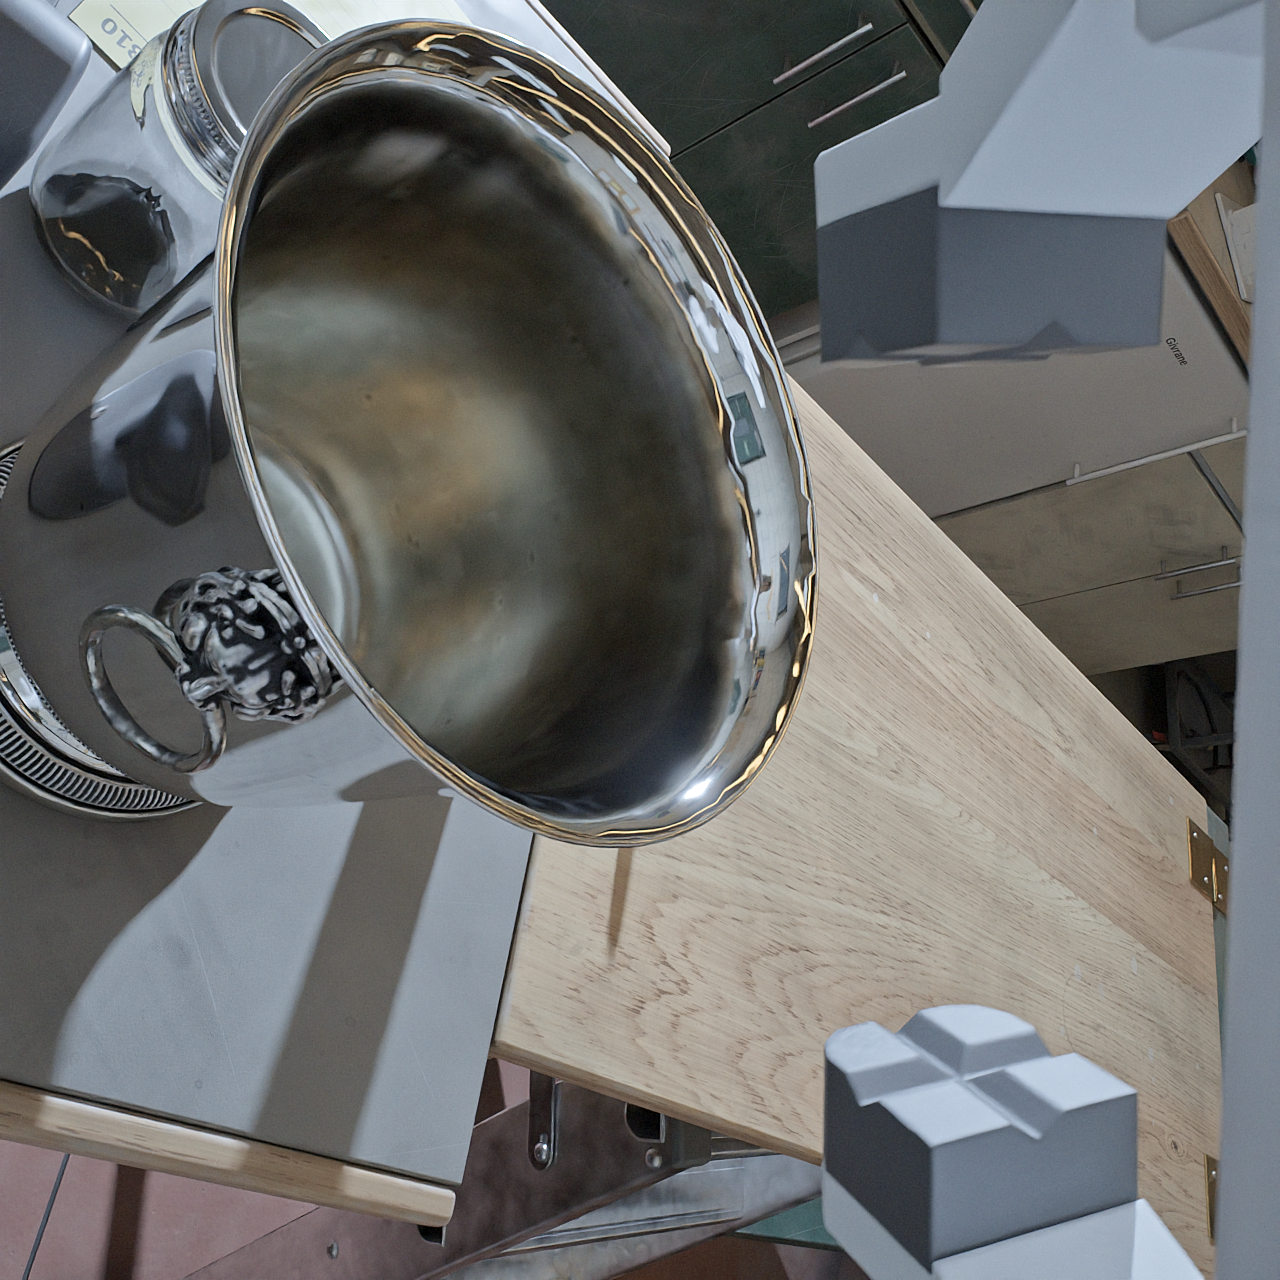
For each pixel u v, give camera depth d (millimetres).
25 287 457
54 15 316
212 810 471
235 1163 449
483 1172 964
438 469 450
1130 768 1207
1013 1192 86
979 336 77
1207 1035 1217
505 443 431
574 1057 584
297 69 260
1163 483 2521
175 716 320
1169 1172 1080
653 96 1971
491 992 554
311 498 469
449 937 543
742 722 345
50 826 424
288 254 363
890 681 884
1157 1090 1097
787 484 384
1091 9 62
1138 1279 85
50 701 358
